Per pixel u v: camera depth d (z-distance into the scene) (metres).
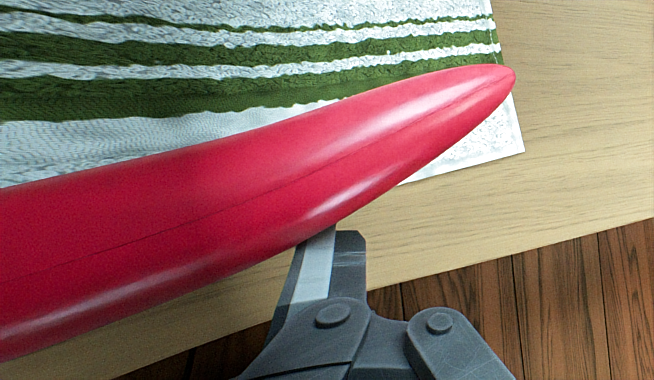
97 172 0.085
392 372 0.083
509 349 0.825
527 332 0.848
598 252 0.951
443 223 0.285
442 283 0.760
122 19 0.217
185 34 0.223
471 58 0.297
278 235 0.090
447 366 0.081
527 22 0.326
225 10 0.229
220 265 0.087
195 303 0.224
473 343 0.088
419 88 0.108
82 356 0.216
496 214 0.306
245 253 0.088
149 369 0.595
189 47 0.223
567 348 0.897
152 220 0.081
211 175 0.085
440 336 0.087
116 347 0.218
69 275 0.079
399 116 0.102
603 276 0.956
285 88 0.237
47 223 0.080
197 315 0.225
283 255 0.237
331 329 0.082
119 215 0.081
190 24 0.224
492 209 0.305
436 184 0.284
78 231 0.080
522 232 0.317
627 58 0.380
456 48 0.291
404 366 0.084
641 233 1.023
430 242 0.280
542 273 0.872
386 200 0.266
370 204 0.261
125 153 0.214
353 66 0.256
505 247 0.309
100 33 0.215
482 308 0.799
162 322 0.221
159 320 0.221
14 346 0.082
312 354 0.077
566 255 0.905
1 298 0.078
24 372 0.213
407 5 0.274
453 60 0.290
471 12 0.298
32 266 0.078
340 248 0.109
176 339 0.223
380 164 0.100
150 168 0.085
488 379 0.081
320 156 0.092
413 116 0.104
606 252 0.963
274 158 0.088
